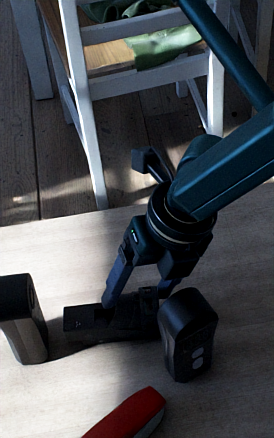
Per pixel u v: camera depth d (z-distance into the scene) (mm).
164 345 749
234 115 2131
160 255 698
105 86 1638
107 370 806
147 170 713
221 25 740
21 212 1952
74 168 2046
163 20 1511
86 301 868
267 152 503
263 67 1960
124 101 2219
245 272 879
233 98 2192
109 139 2114
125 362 811
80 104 1639
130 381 796
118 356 817
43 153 2096
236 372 794
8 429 770
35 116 2204
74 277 892
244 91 741
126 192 1972
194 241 663
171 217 702
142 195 1961
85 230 940
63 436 761
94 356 819
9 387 802
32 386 800
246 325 831
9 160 2086
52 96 2238
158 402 743
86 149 1755
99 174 1822
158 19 1504
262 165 513
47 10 1779
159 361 809
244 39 2122
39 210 1963
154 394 749
